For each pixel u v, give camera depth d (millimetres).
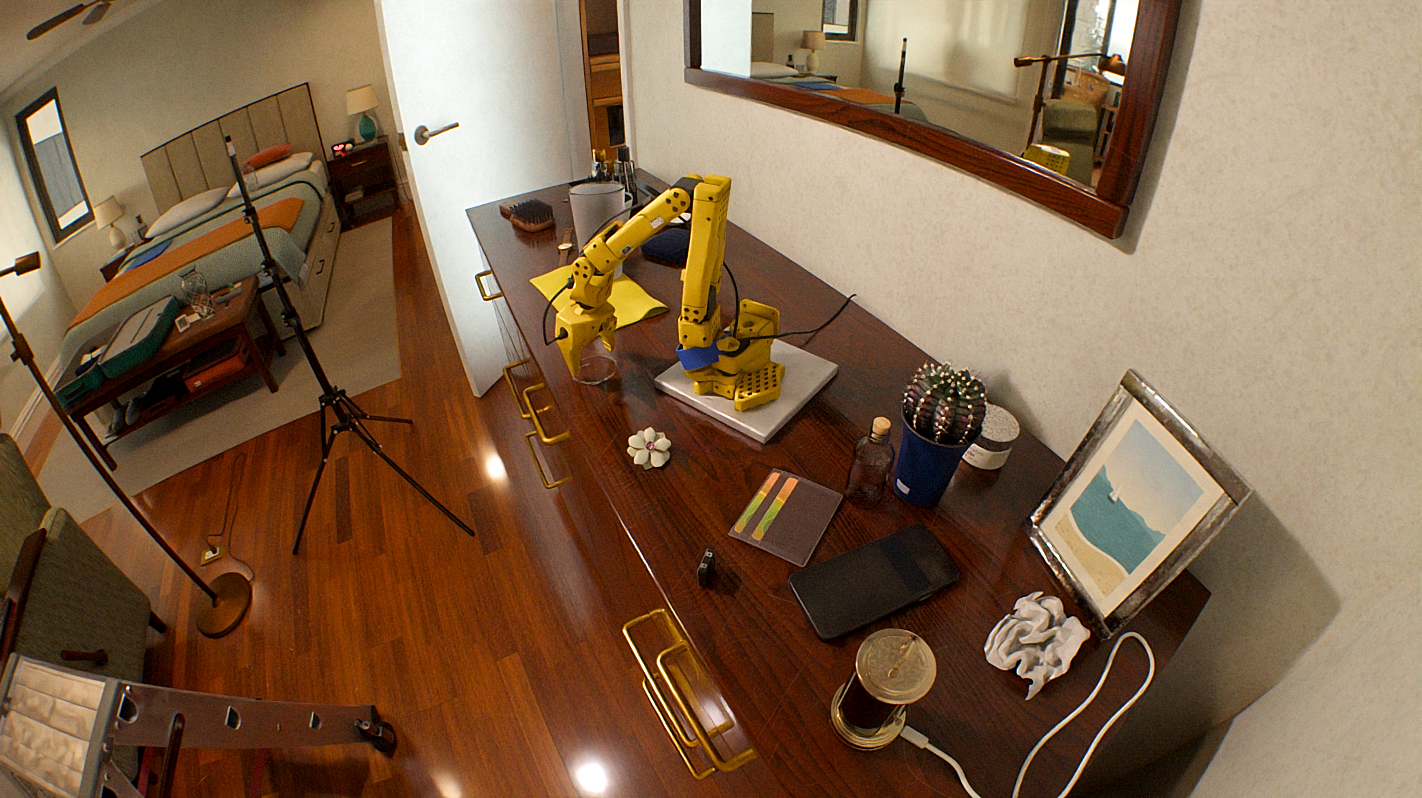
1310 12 187
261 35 2444
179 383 1791
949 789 335
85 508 1421
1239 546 416
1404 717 140
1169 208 392
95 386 1331
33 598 563
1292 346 323
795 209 916
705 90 1007
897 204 710
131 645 904
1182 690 507
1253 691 410
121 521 1409
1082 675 392
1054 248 527
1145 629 417
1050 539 479
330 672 1155
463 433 1852
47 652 552
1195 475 336
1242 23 246
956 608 451
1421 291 193
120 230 2377
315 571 1384
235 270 1927
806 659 421
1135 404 390
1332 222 253
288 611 1269
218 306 1778
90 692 360
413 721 1097
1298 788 209
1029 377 622
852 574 470
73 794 247
